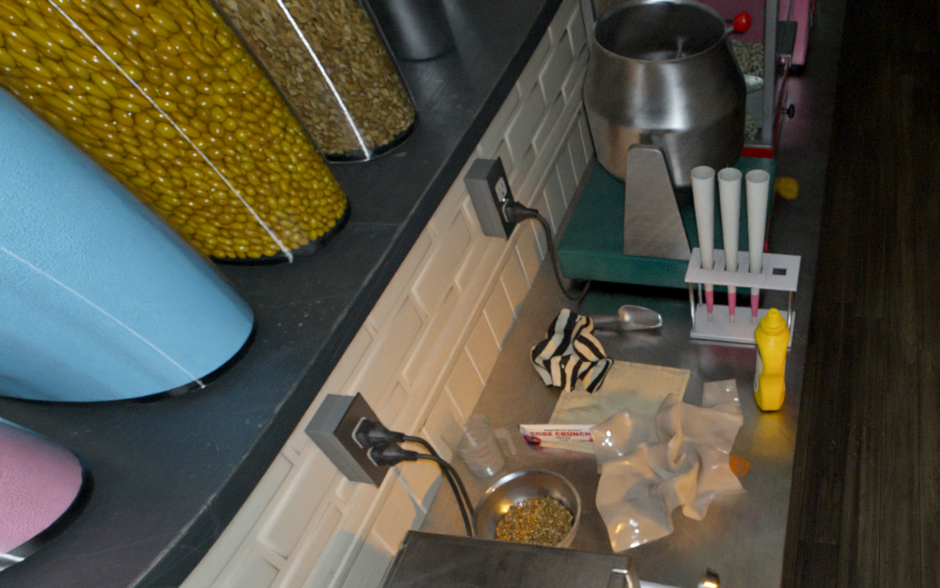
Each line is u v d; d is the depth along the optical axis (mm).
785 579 1993
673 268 1296
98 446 448
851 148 3293
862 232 2923
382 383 926
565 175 1495
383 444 824
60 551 406
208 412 465
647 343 1275
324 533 841
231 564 718
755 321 1277
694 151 1157
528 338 1284
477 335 1174
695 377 1226
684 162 1168
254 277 543
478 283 1151
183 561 414
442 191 637
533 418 1173
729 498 1076
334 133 612
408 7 706
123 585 394
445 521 1056
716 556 1017
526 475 1021
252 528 734
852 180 3142
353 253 561
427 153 645
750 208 1068
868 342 2549
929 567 2013
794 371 1232
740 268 1180
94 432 454
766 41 1311
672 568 1006
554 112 1400
